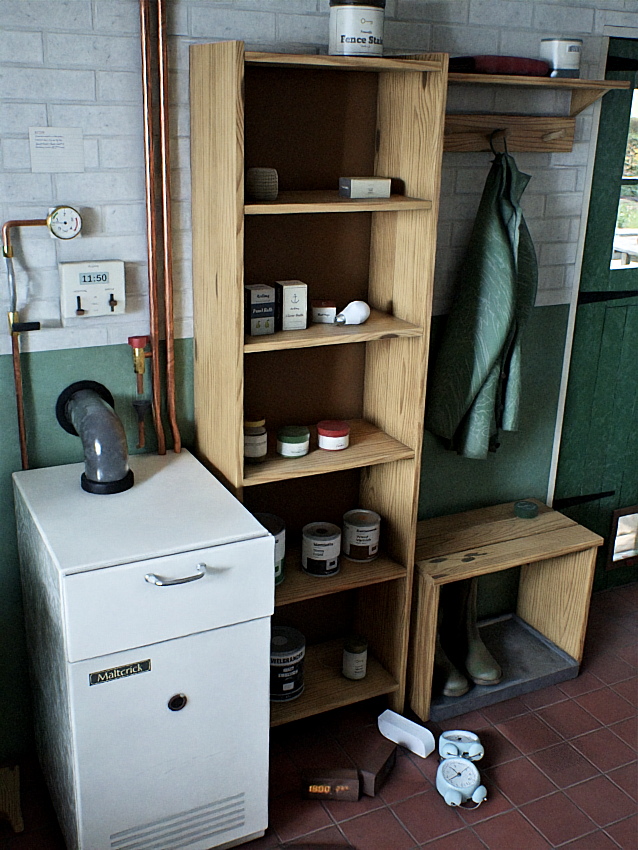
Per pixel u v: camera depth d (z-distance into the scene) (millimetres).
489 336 2624
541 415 3059
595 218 2923
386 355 2551
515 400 2757
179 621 1921
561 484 3221
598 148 2843
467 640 2938
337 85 2366
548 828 2354
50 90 2064
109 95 2125
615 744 2672
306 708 2596
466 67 2351
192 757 2066
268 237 2407
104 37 2082
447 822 2363
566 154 2777
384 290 2518
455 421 2726
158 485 2207
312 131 2373
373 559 2640
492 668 2858
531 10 2569
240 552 1938
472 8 2483
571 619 2985
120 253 2248
